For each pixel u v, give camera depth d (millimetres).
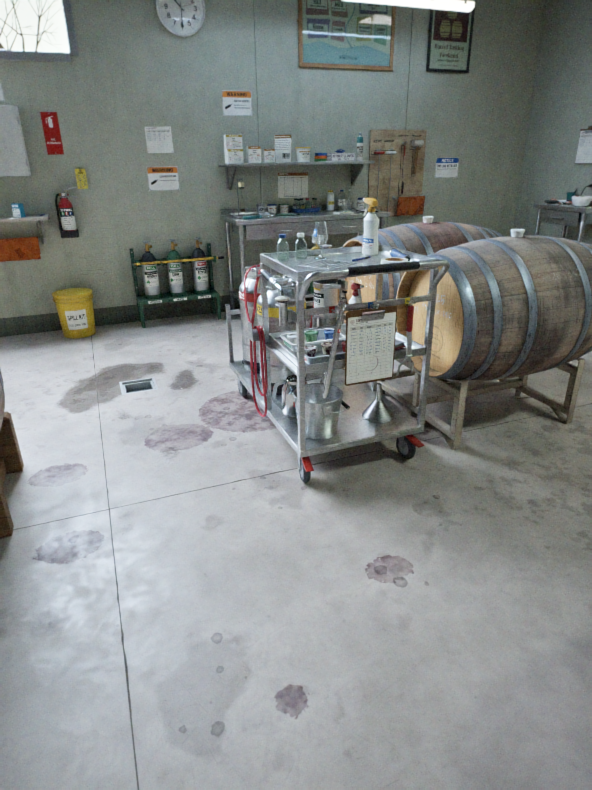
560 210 4832
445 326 2468
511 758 1271
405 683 1460
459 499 2246
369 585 1800
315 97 4713
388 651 1556
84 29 3944
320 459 2568
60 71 3987
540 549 1950
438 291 2475
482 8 4948
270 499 2271
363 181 5164
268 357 2523
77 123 4149
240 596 1765
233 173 4527
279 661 1532
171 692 1447
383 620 1662
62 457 2629
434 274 2157
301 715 1380
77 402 3238
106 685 1470
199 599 1756
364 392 2804
